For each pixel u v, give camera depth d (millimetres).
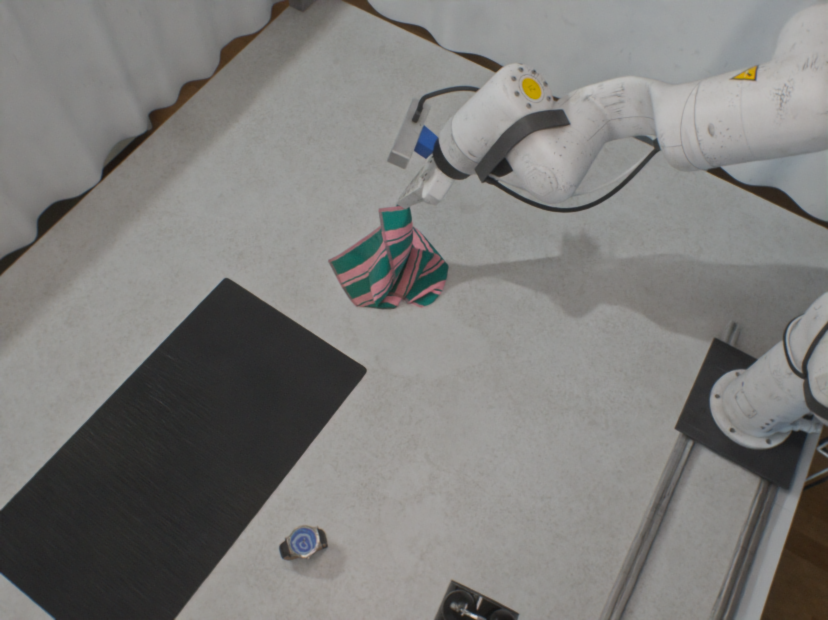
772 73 594
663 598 957
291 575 940
